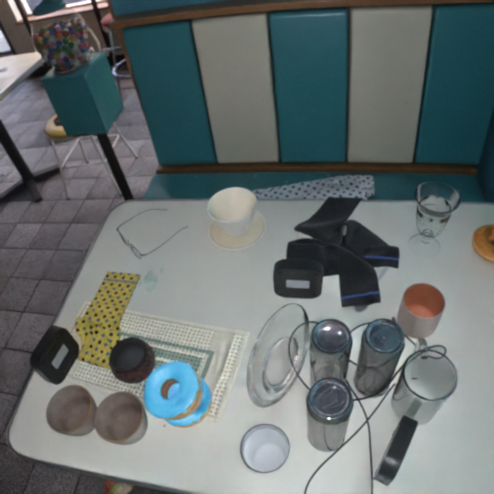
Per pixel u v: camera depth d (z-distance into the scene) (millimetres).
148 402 638
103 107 1555
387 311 797
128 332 846
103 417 681
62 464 676
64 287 1972
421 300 774
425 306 779
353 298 817
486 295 784
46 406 756
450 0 1052
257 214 1019
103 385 771
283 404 705
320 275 781
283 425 680
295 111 1390
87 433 692
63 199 2459
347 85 1301
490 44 1111
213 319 844
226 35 1242
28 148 2976
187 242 1000
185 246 992
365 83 1276
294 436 665
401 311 730
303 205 1030
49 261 2110
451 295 798
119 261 990
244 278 904
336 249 885
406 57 1191
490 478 569
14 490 1342
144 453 676
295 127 1434
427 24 1111
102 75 1529
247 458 597
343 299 825
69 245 2169
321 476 615
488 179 1367
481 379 674
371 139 1412
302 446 651
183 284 916
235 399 723
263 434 628
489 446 599
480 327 740
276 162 1575
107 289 933
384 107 1320
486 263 835
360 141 1426
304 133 1444
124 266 977
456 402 656
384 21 1130
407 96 1278
